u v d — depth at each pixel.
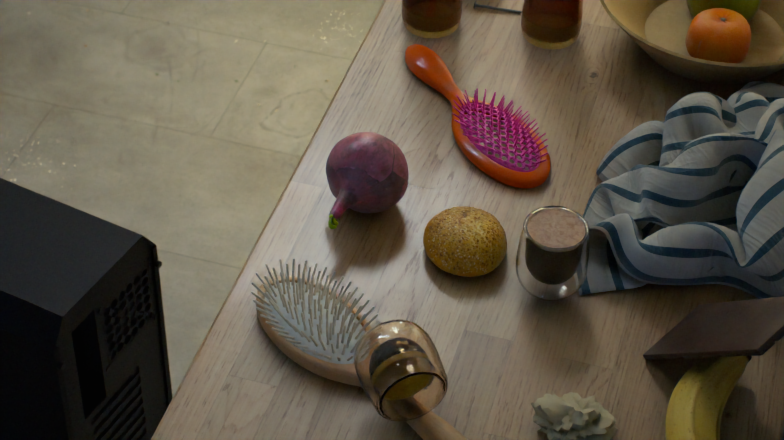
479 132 1.550
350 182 1.419
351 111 1.569
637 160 1.484
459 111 1.541
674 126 1.469
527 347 1.348
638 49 1.651
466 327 1.363
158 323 2.153
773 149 1.405
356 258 1.421
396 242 1.436
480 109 1.546
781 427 1.292
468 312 1.376
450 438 1.257
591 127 1.559
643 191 1.409
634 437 1.280
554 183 1.499
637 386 1.319
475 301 1.385
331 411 1.293
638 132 1.491
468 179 1.500
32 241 2.013
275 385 1.311
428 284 1.399
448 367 1.330
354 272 1.408
